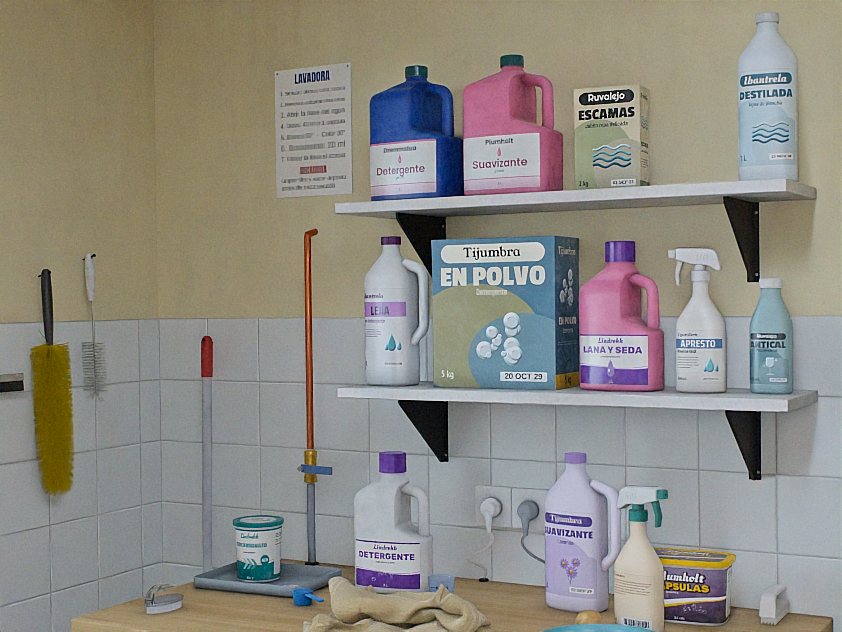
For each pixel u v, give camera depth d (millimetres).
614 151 2461
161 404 3215
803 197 2375
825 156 2424
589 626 2260
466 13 2782
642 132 2457
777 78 2303
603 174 2472
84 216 2994
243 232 3083
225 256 3111
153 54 3204
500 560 2767
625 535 2630
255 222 3065
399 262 2692
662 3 2571
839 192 2412
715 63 2522
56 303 2914
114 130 3082
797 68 2336
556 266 2514
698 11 2536
